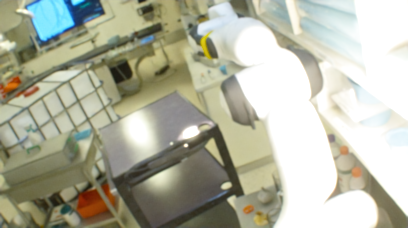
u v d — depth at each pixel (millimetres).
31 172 2267
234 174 1773
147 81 5595
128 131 1946
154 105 2152
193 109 1906
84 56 5631
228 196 1807
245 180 2881
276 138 612
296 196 625
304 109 595
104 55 5411
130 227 2821
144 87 5897
